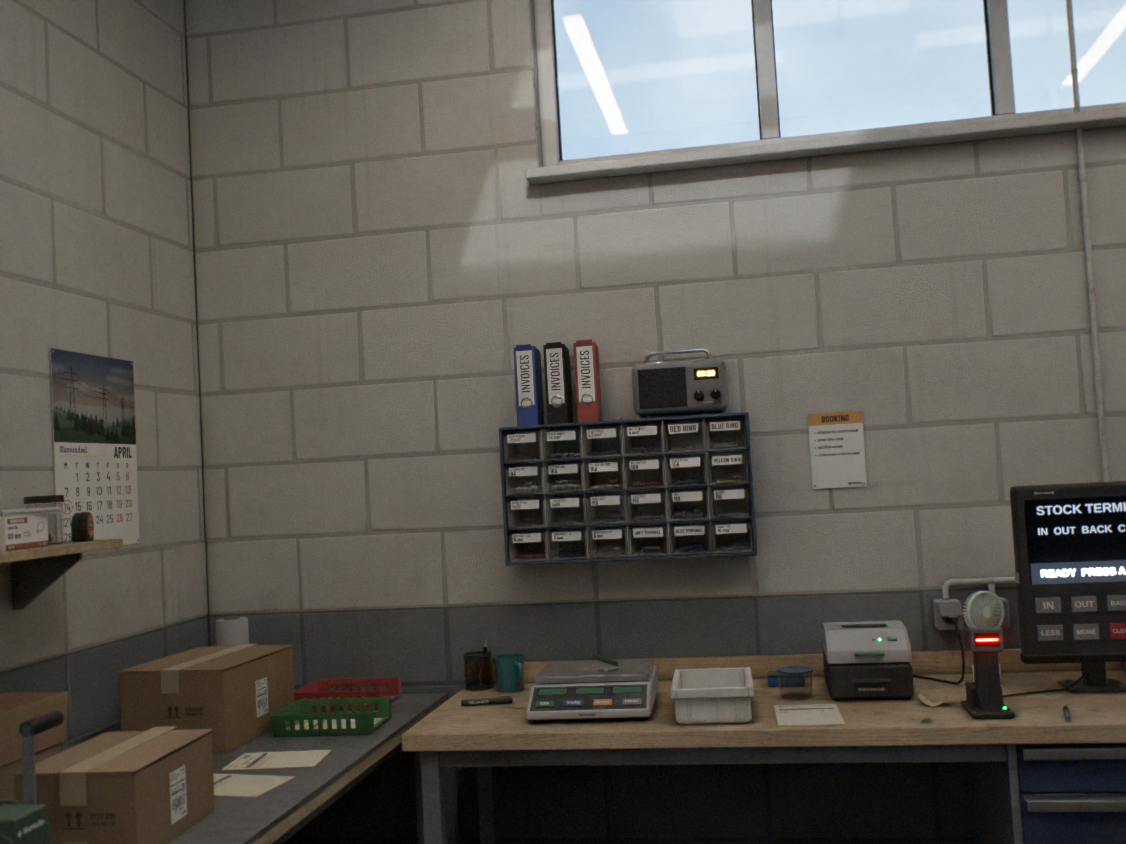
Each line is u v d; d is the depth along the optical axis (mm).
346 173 3351
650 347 3173
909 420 3043
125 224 3059
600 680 2725
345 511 3311
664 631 3135
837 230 3095
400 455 3290
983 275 3024
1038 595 2633
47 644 2613
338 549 3310
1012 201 3016
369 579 3290
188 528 3289
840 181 3097
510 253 3254
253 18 3423
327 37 3378
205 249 3422
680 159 3106
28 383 2606
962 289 3031
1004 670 2955
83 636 2752
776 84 3221
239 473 3373
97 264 2913
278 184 3387
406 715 2921
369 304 3322
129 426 3005
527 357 3066
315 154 3370
